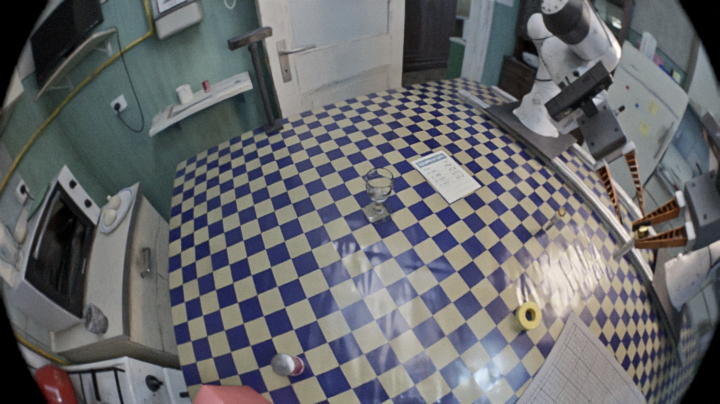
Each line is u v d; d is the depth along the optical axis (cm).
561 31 20.0
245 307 36.1
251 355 30.7
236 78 88.1
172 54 67.2
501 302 35.3
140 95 68.9
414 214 48.2
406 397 26.9
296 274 40.5
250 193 53.2
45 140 27.7
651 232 35.2
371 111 74.6
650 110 53.4
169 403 27.8
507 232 44.4
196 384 25.6
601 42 16.8
